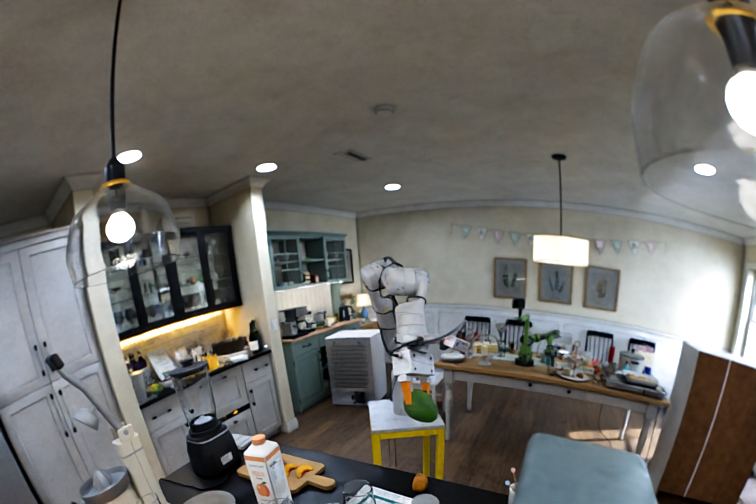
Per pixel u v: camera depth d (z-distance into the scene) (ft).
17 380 4.196
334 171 7.857
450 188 10.270
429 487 3.367
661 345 11.348
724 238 7.281
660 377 12.034
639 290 10.757
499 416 11.895
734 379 4.878
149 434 7.341
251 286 9.315
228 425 9.595
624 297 11.286
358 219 15.090
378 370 13.052
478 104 3.813
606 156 4.923
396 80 3.162
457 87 3.292
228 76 2.443
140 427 6.938
